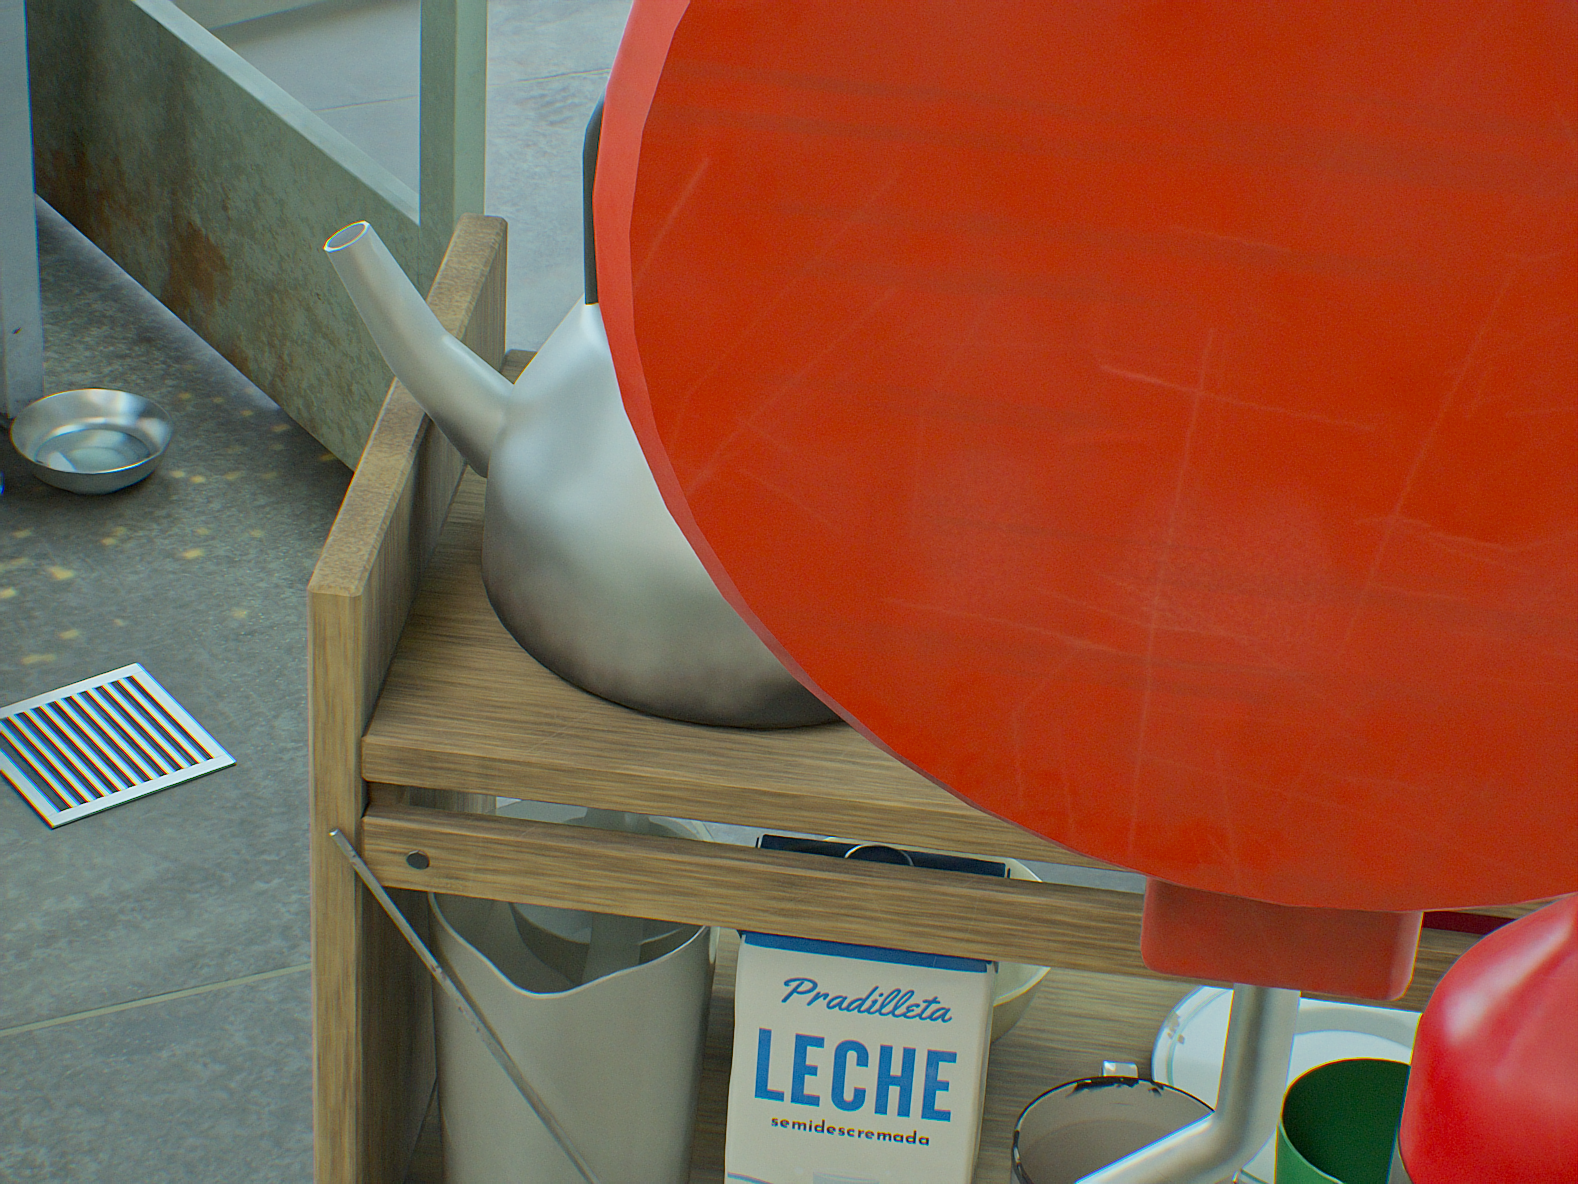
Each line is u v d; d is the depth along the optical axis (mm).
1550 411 433
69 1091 2779
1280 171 422
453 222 3146
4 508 3362
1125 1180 522
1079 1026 1729
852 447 446
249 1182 2715
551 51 4092
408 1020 1595
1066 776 467
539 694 1443
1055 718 462
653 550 1399
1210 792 465
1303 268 427
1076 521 448
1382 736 458
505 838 1434
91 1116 2760
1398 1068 1551
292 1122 2766
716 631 1405
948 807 1404
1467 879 468
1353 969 489
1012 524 449
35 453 3400
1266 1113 512
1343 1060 1550
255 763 3095
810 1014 1480
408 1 4167
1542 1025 1154
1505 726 456
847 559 454
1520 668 451
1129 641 456
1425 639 451
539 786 1419
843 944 1462
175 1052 2818
